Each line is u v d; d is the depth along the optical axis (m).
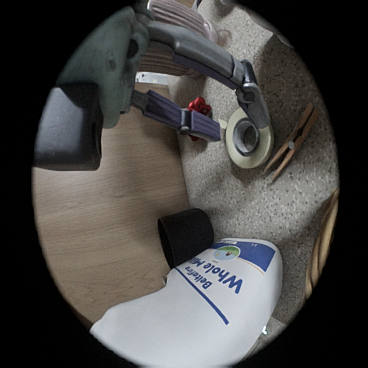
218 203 0.171
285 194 0.077
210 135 0.090
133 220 0.200
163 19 0.060
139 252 0.195
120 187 0.197
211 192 0.184
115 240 0.176
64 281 0.088
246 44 0.070
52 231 0.098
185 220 0.172
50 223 0.098
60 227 0.113
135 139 0.224
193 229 0.165
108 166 0.189
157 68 0.123
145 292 0.181
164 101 0.063
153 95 0.056
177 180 0.260
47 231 0.089
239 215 0.135
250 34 0.059
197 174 0.215
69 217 0.130
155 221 0.222
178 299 0.063
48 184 0.105
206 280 0.077
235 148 0.109
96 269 0.142
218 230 0.178
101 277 0.143
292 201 0.070
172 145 0.267
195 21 0.072
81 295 0.104
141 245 0.200
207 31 0.091
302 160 0.057
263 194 0.101
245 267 0.073
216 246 0.137
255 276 0.061
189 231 0.161
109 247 0.167
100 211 0.169
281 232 0.081
